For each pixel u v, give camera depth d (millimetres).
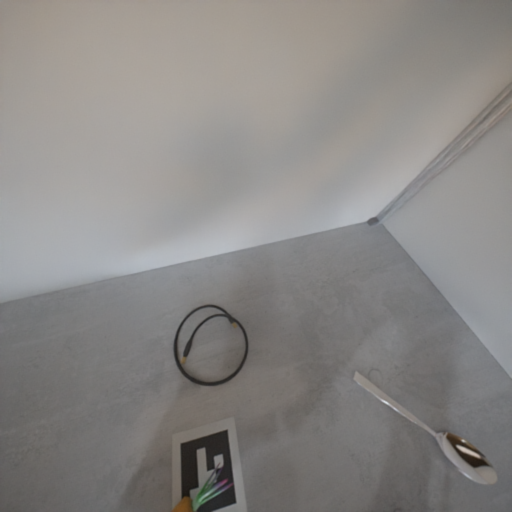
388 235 421
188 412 257
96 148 158
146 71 124
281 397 264
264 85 148
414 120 215
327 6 117
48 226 219
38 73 112
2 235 213
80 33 103
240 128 174
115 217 234
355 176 282
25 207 189
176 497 213
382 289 350
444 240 317
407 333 306
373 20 128
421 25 137
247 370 283
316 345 300
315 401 260
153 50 116
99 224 237
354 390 265
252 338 308
